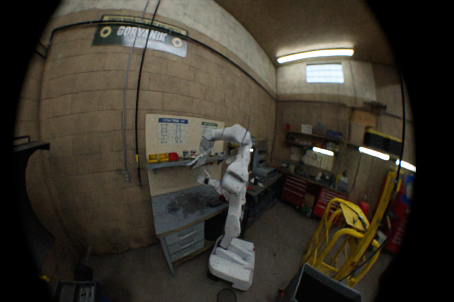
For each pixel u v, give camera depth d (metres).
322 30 0.644
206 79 1.324
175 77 1.064
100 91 0.562
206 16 1.002
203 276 0.968
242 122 1.985
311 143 2.138
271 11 0.909
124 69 0.671
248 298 0.681
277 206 2.443
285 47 1.679
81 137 0.506
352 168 1.108
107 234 0.769
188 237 0.931
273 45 1.790
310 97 1.961
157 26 0.678
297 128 2.279
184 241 0.896
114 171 0.826
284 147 2.899
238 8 1.054
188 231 0.905
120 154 0.852
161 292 0.661
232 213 0.802
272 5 0.779
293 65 2.145
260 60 2.055
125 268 0.730
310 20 0.643
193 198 1.267
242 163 0.577
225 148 1.823
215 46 1.262
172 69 1.010
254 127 2.295
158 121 1.051
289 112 2.616
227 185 0.595
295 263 0.945
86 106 0.488
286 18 0.909
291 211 2.169
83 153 0.544
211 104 1.469
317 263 0.477
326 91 1.512
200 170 1.553
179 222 0.865
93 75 0.452
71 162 0.437
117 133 0.794
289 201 2.340
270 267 1.017
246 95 1.922
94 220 0.651
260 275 0.939
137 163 0.943
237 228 0.798
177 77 1.079
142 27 0.603
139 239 1.096
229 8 1.086
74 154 0.461
